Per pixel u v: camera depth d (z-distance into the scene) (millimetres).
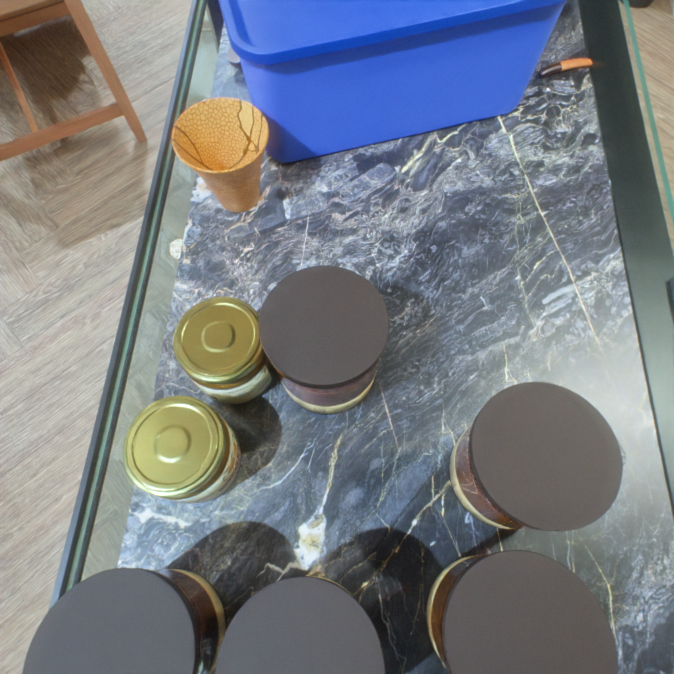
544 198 509
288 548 388
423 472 408
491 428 317
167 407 361
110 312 1800
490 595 282
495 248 487
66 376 1711
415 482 406
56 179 2026
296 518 396
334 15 423
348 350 338
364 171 525
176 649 274
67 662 273
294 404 431
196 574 370
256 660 272
